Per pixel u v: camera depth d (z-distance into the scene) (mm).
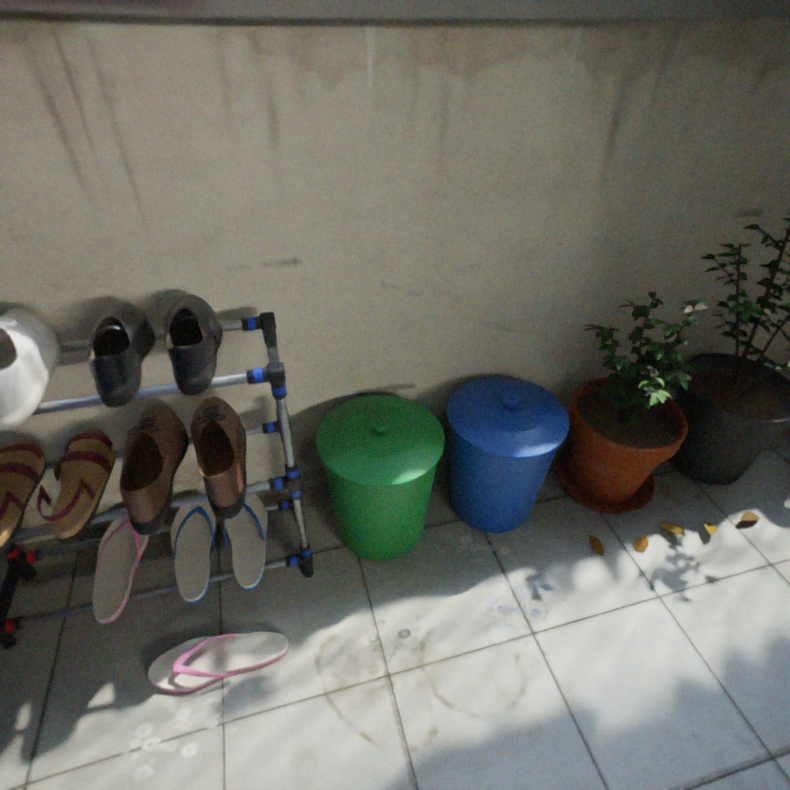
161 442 888
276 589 1112
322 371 1113
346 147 847
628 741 912
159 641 1021
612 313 1243
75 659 992
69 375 958
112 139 752
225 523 1137
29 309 866
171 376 1019
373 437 1030
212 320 797
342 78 784
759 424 1189
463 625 1062
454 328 1140
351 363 1121
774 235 1231
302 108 794
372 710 938
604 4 776
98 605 989
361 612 1078
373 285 1019
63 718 918
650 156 1010
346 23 743
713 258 1119
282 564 1085
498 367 1249
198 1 647
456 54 806
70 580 1114
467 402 1128
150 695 948
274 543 1198
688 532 1250
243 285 945
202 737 899
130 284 887
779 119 1039
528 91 871
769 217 1191
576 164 977
